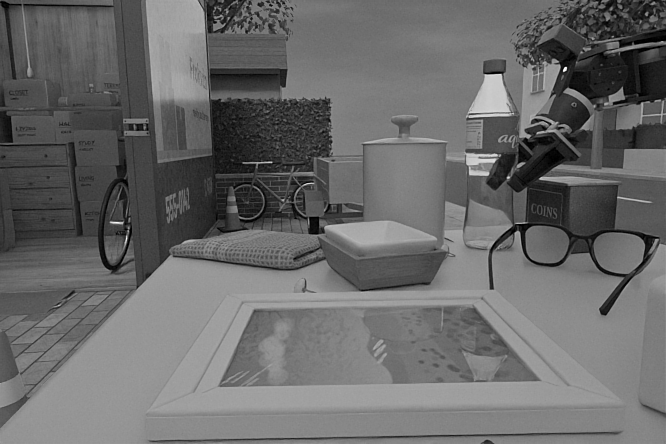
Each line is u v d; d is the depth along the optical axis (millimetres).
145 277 2963
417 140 587
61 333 2289
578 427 228
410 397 234
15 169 4498
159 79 3138
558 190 601
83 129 4552
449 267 542
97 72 5253
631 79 638
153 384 285
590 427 228
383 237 556
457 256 593
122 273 3273
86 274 3262
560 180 619
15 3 5064
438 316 359
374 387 250
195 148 4408
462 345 307
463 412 227
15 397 1008
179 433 227
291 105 5787
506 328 326
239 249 563
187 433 227
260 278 509
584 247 597
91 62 5231
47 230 4633
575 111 610
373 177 605
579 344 332
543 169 593
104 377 295
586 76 617
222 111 5707
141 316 400
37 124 4885
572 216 588
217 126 5728
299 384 260
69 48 5184
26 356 2038
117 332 366
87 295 2872
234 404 230
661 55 616
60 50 5177
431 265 467
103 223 3033
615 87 622
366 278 450
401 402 229
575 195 584
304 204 4790
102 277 3180
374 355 295
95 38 5198
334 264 518
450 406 227
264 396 237
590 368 297
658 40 655
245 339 322
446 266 546
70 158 4563
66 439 232
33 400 270
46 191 4560
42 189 4553
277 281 497
